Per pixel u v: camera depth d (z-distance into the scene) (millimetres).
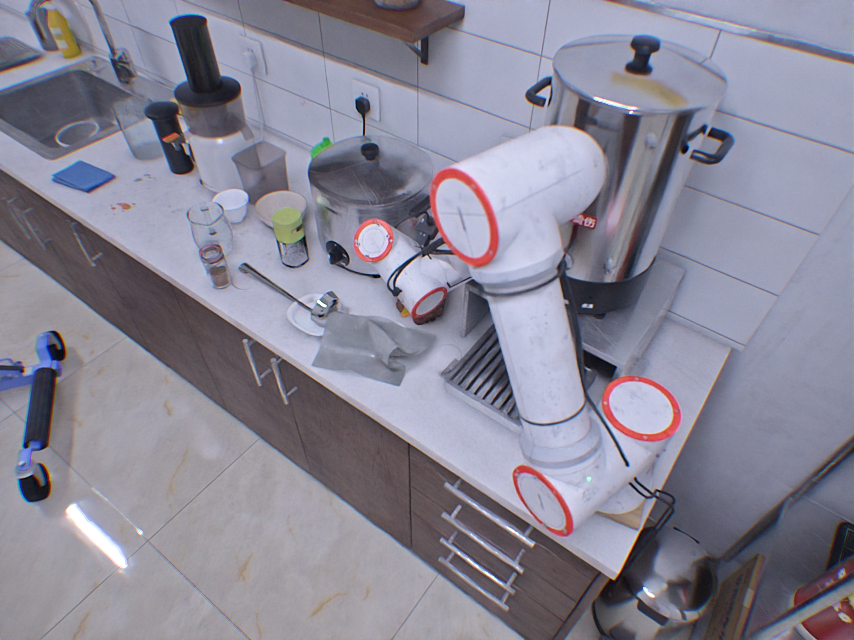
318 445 1571
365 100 1417
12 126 1757
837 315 1060
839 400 1164
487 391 1108
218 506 1878
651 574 1385
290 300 1294
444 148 1382
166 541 1797
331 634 1633
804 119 895
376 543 1810
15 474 1935
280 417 1626
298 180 1609
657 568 1390
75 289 2226
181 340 1759
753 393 1282
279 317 1258
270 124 1747
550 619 1316
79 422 2077
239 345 1461
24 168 1613
